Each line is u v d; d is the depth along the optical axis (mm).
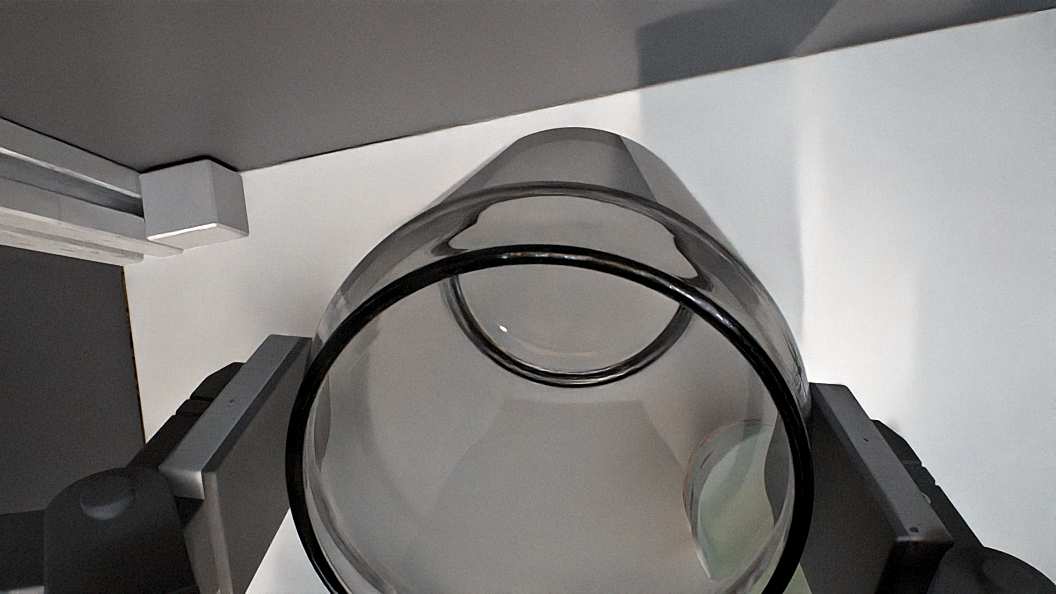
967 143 350
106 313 376
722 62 354
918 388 345
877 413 347
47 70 246
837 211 355
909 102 354
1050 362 339
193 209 354
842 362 350
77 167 314
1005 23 351
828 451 96
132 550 66
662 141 367
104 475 75
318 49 269
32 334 321
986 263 345
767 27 320
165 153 345
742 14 302
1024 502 337
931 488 91
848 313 351
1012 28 351
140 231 353
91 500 69
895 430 345
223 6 228
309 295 382
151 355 390
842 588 88
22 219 281
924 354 346
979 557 73
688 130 366
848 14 319
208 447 82
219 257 389
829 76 359
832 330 352
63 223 300
